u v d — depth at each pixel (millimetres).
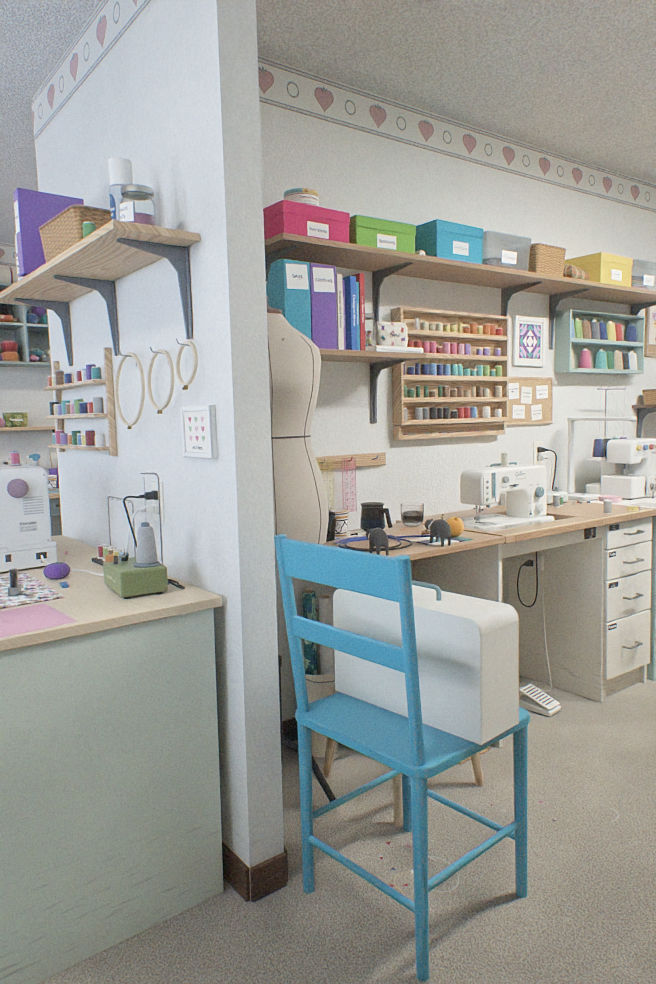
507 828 1700
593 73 2549
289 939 1626
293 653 1708
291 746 2178
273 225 2252
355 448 2699
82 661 1537
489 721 1561
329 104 2526
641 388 3869
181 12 1680
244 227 1626
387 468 2804
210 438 1704
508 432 3231
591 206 3489
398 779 2055
